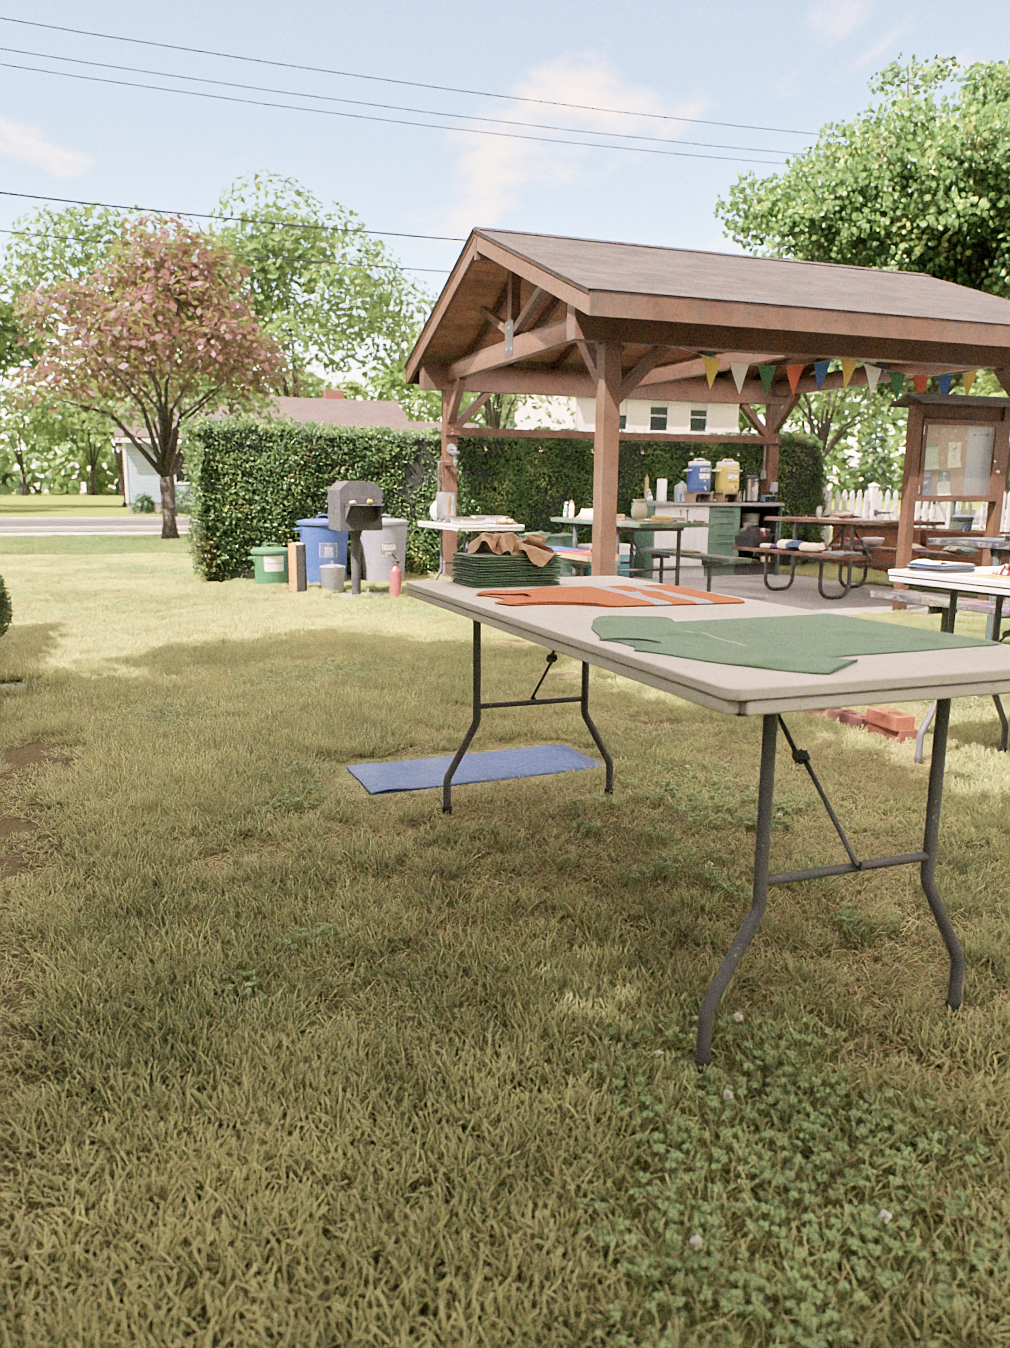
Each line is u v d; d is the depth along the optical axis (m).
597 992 1.955
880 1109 1.584
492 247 8.365
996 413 8.564
